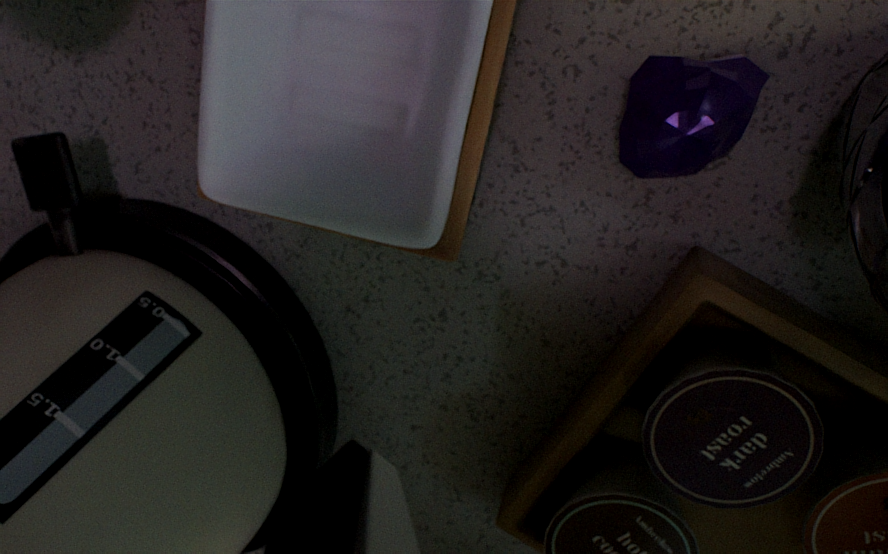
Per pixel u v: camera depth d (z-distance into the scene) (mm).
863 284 254
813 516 246
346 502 63
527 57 265
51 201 319
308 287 338
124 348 283
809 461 239
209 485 288
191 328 304
